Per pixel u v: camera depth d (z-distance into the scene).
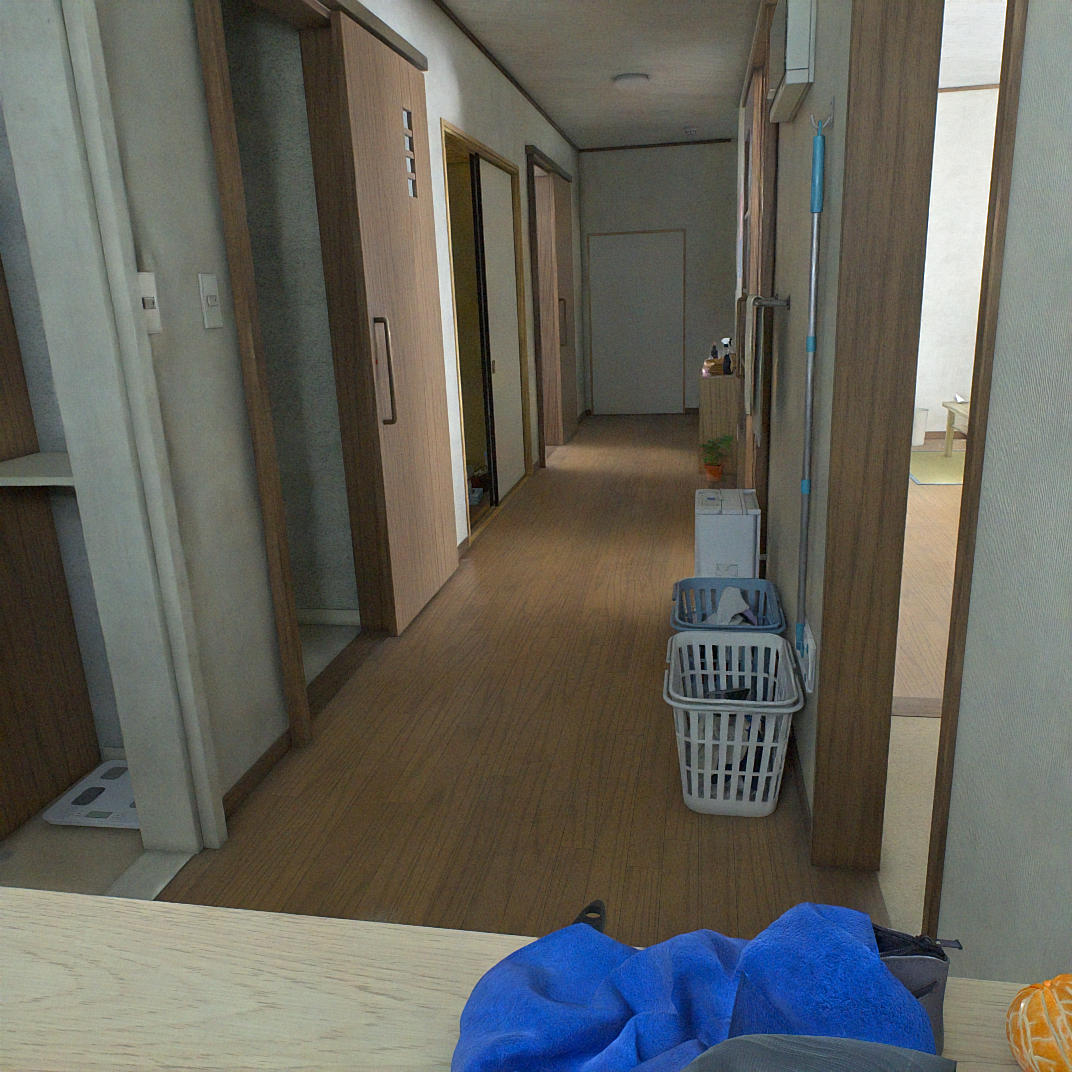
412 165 3.250
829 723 1.720
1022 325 0.666
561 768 2.228
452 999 0.472
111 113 1.578
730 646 2.325
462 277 5.579
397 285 3.069
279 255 2.934
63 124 1.539
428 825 2.012
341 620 3.269
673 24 4.150
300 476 3.144
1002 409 0.708
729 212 7.674
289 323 2.993
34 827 2.069
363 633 3.172
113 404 1.673
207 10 1.892
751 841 1.905
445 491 3.667
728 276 7.821
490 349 4.761
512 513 4.811
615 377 8.242
